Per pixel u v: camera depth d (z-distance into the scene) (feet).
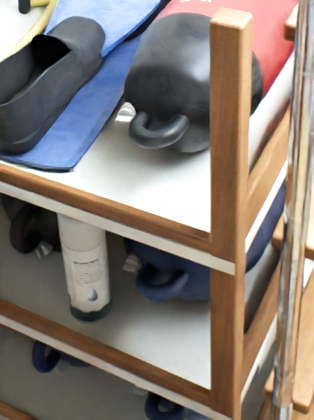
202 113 3.018
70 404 4.405
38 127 3.375
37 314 3.821
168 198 3.115
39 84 3.294
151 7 3.891
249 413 4.268
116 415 4.325
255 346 3.420
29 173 3.206
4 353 4.728
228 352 3.071
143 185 3.192
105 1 4.010
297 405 3.466
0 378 4.585
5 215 4.423
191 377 3.459
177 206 3.073
